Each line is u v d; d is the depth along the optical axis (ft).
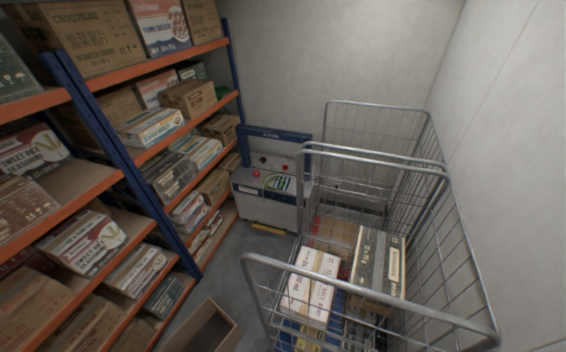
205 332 6.509
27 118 4.128
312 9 5.819
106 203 5.927
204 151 6.828
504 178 2.495
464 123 3.730
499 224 2.427
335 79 6.732
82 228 4.079
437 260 3.704
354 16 5.626
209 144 7.134
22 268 3.749
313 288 4.224
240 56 7.243
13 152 3.711
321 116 7.646
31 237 3.236
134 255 5.609
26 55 4.165
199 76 7.189
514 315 2.005
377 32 5.679
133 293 5.197
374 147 7.732
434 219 4.155
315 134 8.175
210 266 8.117
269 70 7.222
